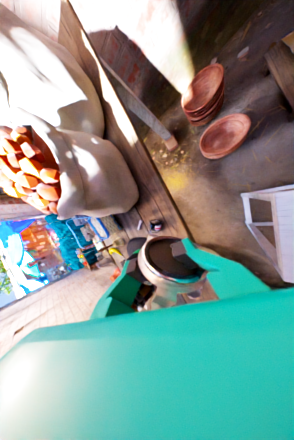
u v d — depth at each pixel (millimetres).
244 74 704
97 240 1647
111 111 374
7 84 243
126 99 620
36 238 8269
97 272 2638
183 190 1216
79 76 311
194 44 669
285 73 571
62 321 1352
